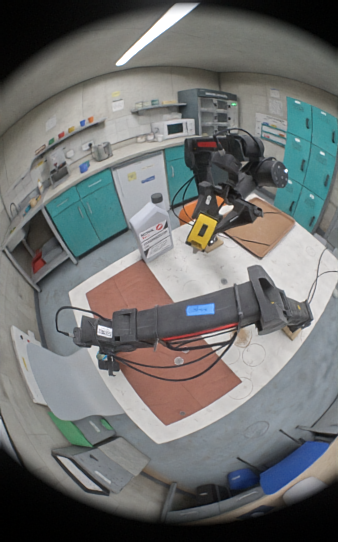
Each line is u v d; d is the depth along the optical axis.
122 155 1.281
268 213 0.888
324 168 0.962
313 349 1.016
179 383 0.430
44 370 0.401
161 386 0.423
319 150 0.867
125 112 1.207
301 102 0.514
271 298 0.259
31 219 1.316
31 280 1.276
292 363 0.989
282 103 0.919
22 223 0.859
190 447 0.581
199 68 0.814
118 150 1.491
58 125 0.724
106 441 0.410
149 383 0.428
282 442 0.402
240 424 0.719
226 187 0.326
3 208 0.746
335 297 1.251
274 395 0.844
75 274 1.598
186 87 1.198
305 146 0.985
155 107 1.297
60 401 0.322
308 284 0.609
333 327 1.087
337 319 1.124
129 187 1.534
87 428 0.395
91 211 1.380
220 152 0.258
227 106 1.392
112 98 0.898
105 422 0.611
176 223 1.971
